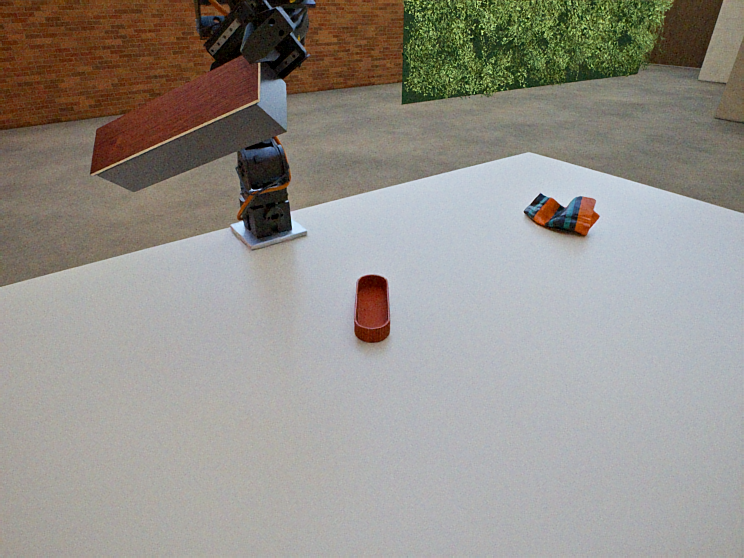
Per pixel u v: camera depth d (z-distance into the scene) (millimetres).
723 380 576
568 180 1271
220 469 470
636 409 536
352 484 454
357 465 474
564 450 487
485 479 458
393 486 452
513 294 759
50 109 6355
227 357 624
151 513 427
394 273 822
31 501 435
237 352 633
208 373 596
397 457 482
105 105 6740
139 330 678
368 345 645
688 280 794
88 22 6175
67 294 767
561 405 543
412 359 619
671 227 992
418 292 766
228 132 493
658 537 402
